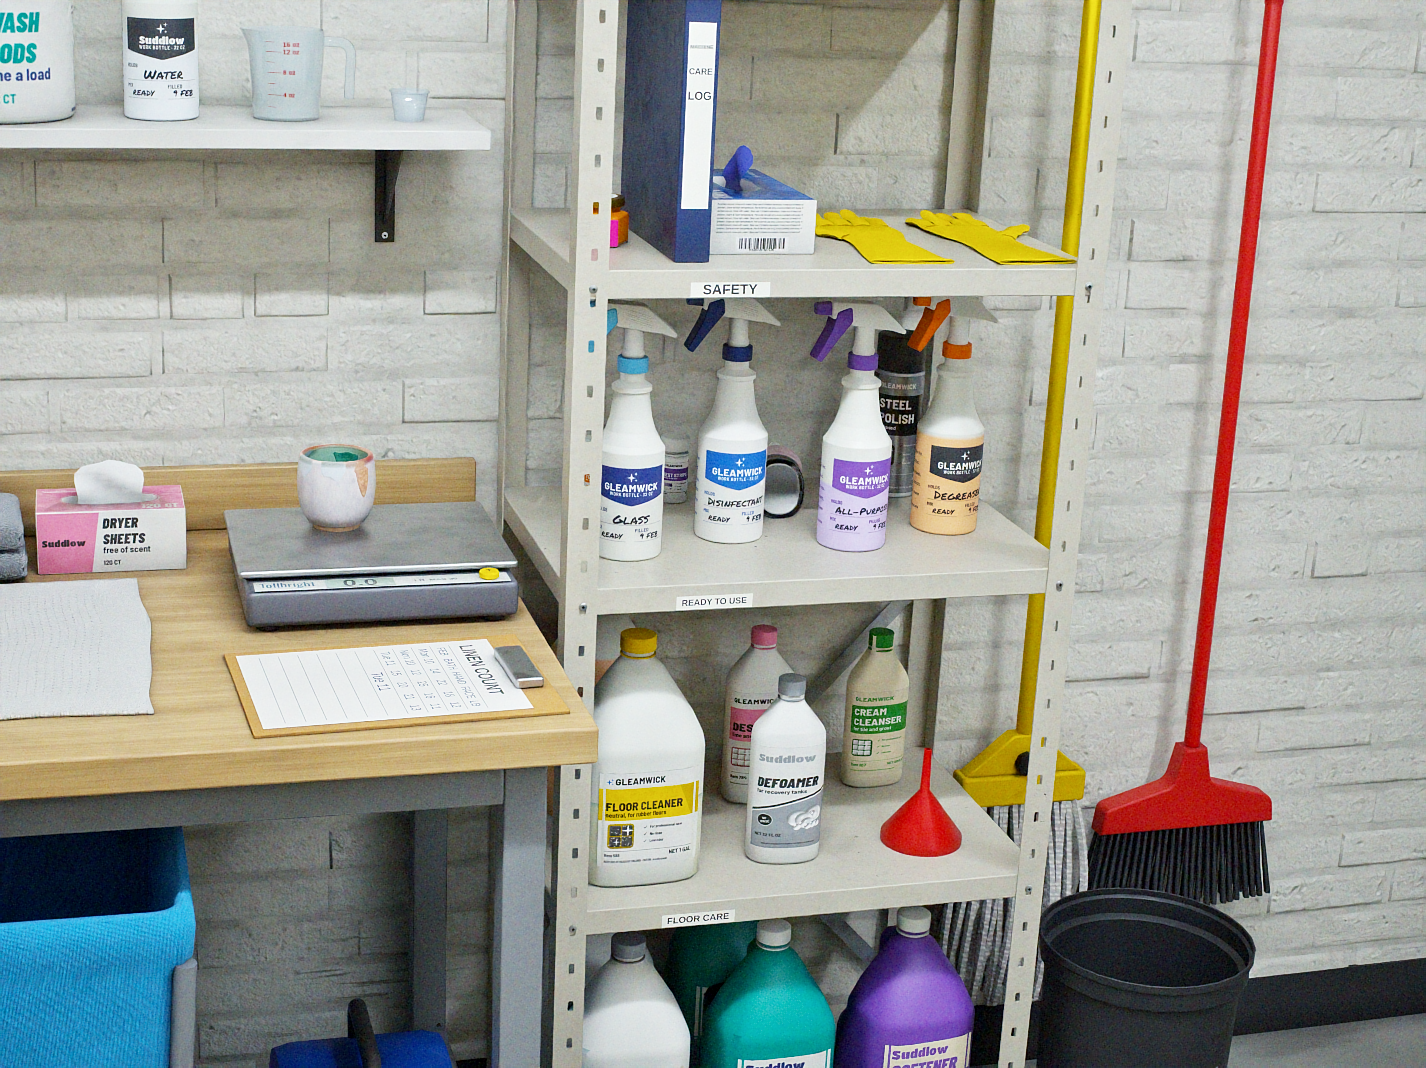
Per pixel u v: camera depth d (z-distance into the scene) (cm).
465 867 304.7
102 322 269.5
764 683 289.0
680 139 241.9
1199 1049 282.0
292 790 220.9
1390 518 328.9
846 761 300.4
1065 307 295.4
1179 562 321.2
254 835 295.0
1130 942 303.5
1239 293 303.3
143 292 269.4
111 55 260.3
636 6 257.7
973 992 321.6
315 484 255.4
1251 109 302.8
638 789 265.2
